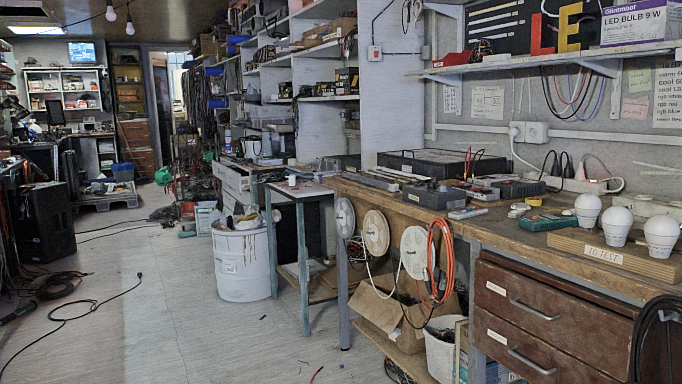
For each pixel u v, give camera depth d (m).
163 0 4.853
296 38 3.192
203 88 5.894
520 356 1.130
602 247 0.963
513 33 1.941
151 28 6.556
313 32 3.010
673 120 1.418
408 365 1.890
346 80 2.760
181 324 2.664
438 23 2.383
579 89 1.701
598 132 1.634
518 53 1.930
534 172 1.887
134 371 2.199
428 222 1.459
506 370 1.543
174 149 9.096
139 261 3.779
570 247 1.033
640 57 1.488
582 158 1.660
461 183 1.670
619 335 0.922
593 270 0.949
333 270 2.792
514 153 1.933
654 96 1.461
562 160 1.804
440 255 1.468
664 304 0.775
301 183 2.620
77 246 4.245
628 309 0.920
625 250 0.938
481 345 1.309
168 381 2.111
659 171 1.474
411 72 2.237
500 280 1.212
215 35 5.834
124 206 5.910
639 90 1.502
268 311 2.798
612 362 0.942
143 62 7.966
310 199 2.364
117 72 7.812
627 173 1.573
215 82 5.969
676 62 1.390
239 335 2.518
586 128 1.694
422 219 1.486
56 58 7.033
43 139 5.473
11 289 3.258
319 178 2.543
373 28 2.355
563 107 1.772
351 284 2.595
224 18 5.188
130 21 4.005
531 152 1.937
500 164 1.910
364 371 2.144
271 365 2.219
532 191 1.577
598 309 0.964
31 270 3.639
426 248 1.480
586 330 0.991
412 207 1.532
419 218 1.501
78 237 4.544
